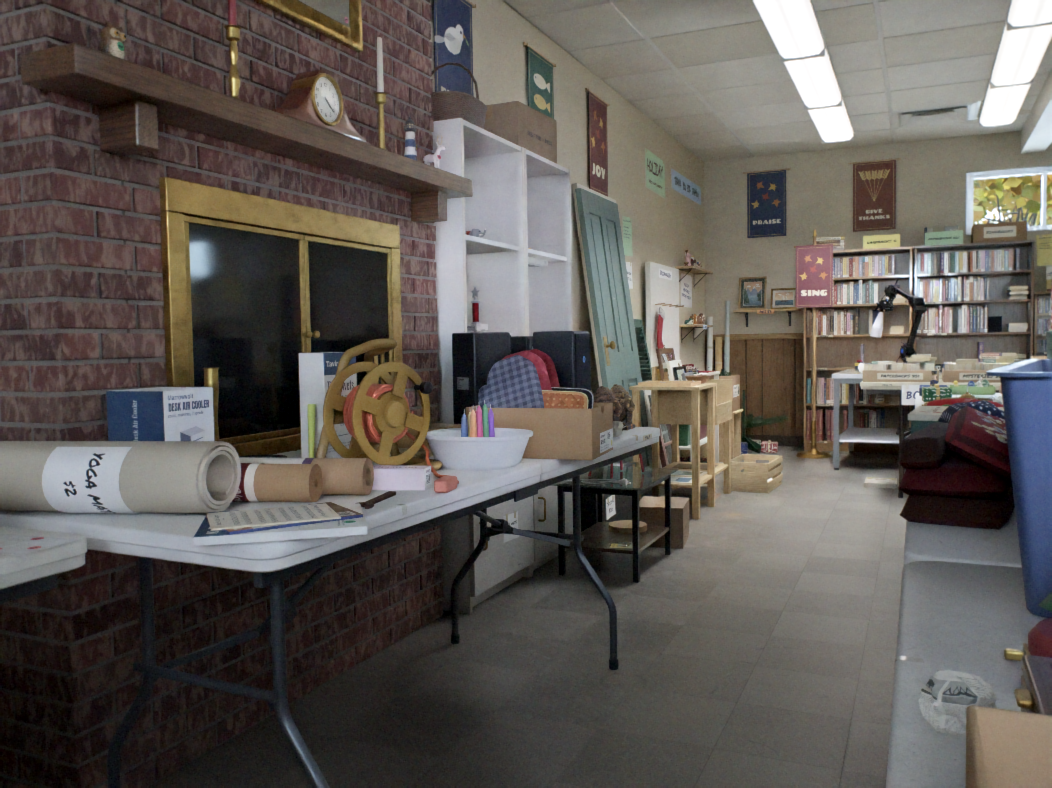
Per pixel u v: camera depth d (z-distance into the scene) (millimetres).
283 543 1303
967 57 5472
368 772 2120
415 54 3125
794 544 4393
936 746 616
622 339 5670
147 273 2056
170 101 1914
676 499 4567
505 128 3880
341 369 1956
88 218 1903
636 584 3719
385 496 1636
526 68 4730
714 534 4648
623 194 6282
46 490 1480
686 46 5187
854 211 8044
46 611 1904
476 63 4199
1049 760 407
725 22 4803
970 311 7465
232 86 2186
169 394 1809
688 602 3452
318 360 2108
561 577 3850
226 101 2068
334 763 2168
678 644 2978
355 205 2811
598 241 5476
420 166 2871
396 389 1935
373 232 2853
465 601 3360
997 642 822
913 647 813
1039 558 881
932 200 7791
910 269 7619
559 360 2507
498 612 3364
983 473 1303
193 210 2147
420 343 3170
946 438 1323
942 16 4759
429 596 3241
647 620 3239
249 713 2371
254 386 2772
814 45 4942
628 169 6386
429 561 3237
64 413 1851
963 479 1310
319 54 2629
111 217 1957
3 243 1890
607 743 2253
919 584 1019
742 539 4522
